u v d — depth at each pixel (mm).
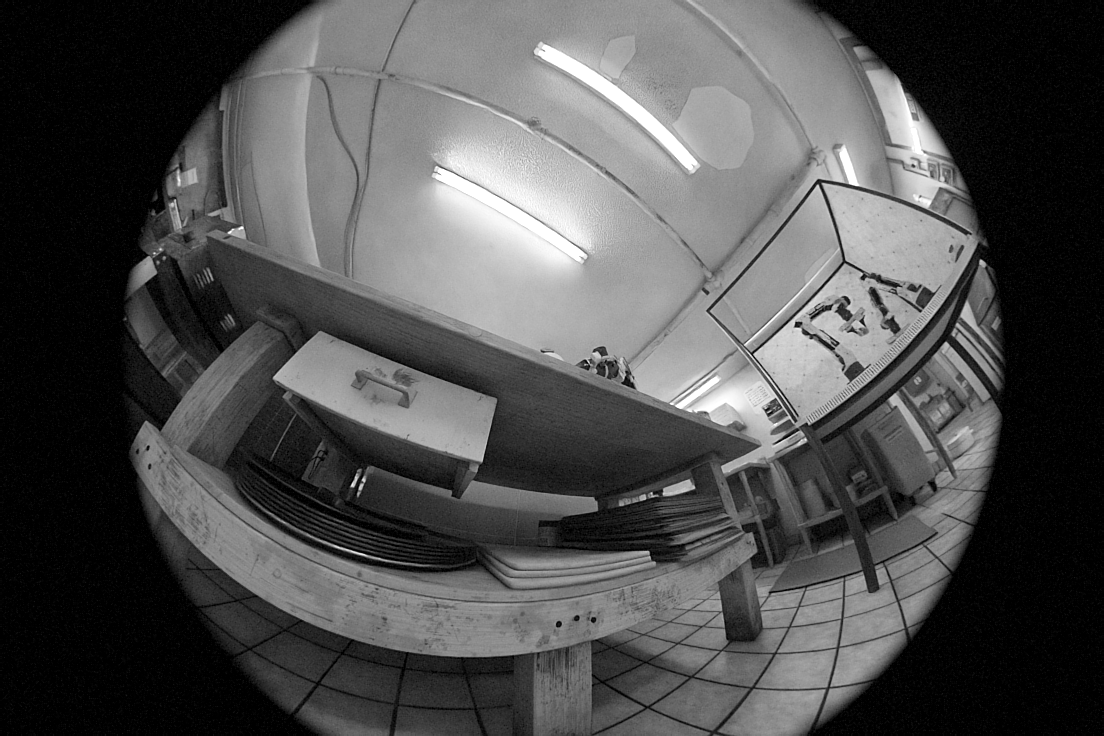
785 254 1149
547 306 1683
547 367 400
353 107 435
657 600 274
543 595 230
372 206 976
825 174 578
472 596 191
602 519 651
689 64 401
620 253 1351
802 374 1130
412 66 373
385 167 809
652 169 926
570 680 144
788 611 272
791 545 955
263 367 215
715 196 978
